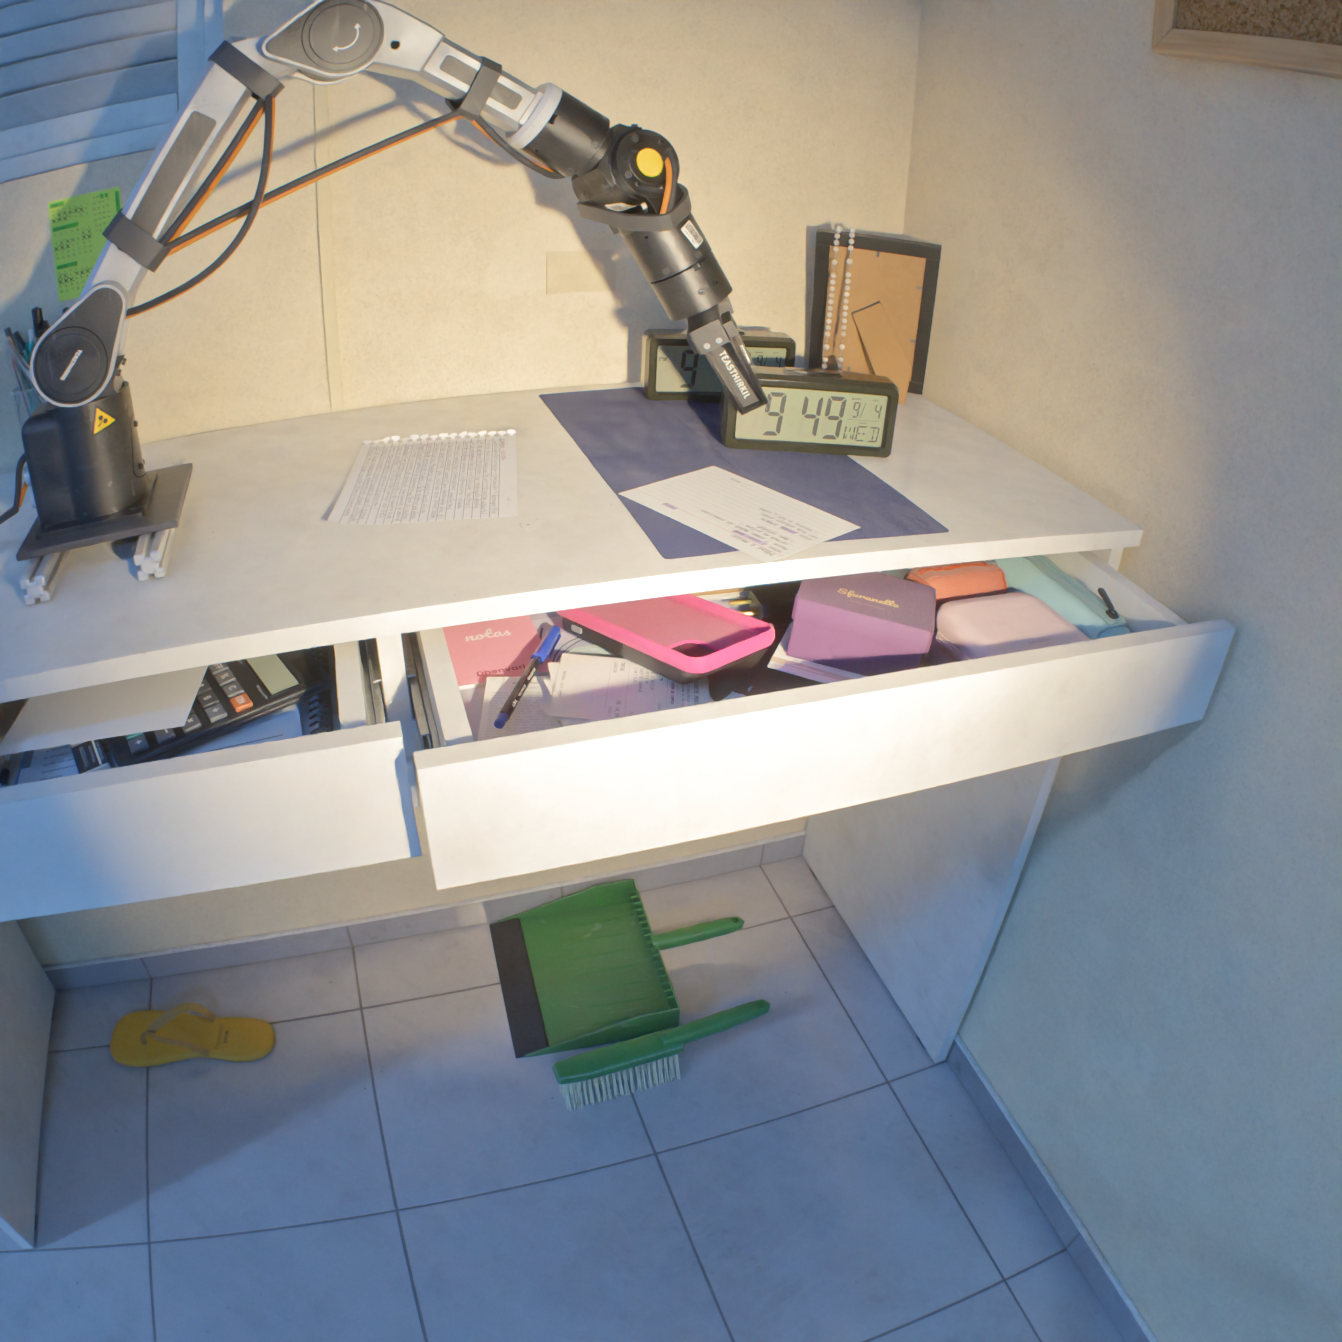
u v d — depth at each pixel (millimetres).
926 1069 1159
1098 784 844
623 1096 1120
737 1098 1122
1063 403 796
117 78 697
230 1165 980
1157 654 618
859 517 688
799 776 560
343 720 515
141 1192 926
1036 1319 855
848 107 866
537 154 616
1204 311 610
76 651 505
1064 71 662
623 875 1382
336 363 858
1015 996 1016
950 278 911
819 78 838
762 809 566
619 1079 1111
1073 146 686
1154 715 658
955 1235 955
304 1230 924
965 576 719
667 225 654
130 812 456
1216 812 698
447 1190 992
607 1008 1230
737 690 637
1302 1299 586
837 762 565
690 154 854
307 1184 976
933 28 806
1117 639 609
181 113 481
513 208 834
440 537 636
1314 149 463
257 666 608
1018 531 691
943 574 714
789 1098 1123
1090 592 705
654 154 635
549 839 523
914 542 659
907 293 914
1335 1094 576
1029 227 774
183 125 485
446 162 786
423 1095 1100
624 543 635
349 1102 1080
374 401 900
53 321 728
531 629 725
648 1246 949
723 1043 1193
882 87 861
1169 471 690
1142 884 797
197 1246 882
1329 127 443
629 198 650
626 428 836
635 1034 1189
